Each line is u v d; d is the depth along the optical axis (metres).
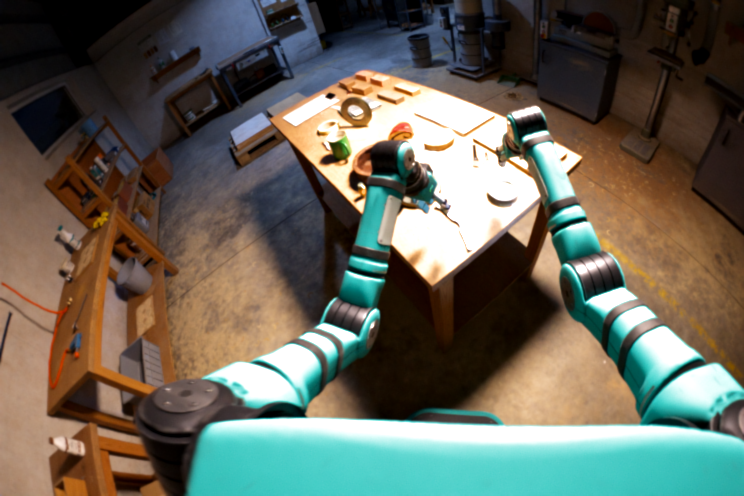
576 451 0.074
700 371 0.131
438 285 0.728
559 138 2.173
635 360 0.207
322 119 1.386
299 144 1.282
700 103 1.290
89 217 1.861
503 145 0.590
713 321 0.974
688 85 1.311
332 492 0.086
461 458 0.085
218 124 4.330
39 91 1.356
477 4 2.420
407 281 1.465
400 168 0.475
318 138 1.270
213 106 4.499
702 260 1.201
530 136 0.441
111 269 1.825
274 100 4.194
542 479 0.072
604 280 0.321
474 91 2.926
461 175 0.913
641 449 0.064
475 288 1.354
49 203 1.346
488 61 3.035
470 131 1.037
